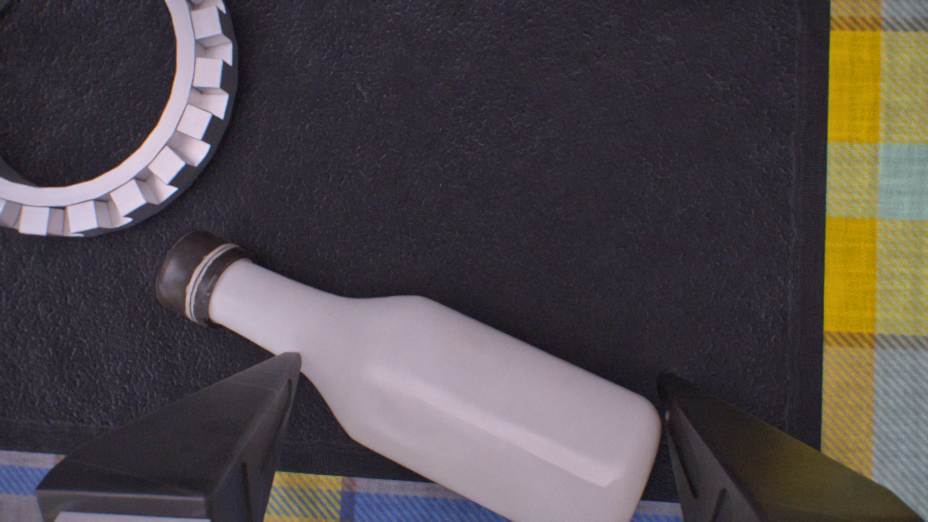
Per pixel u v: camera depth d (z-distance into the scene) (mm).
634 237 187
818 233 183
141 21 203
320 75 197
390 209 193
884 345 182
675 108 188
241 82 199
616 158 188
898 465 180
